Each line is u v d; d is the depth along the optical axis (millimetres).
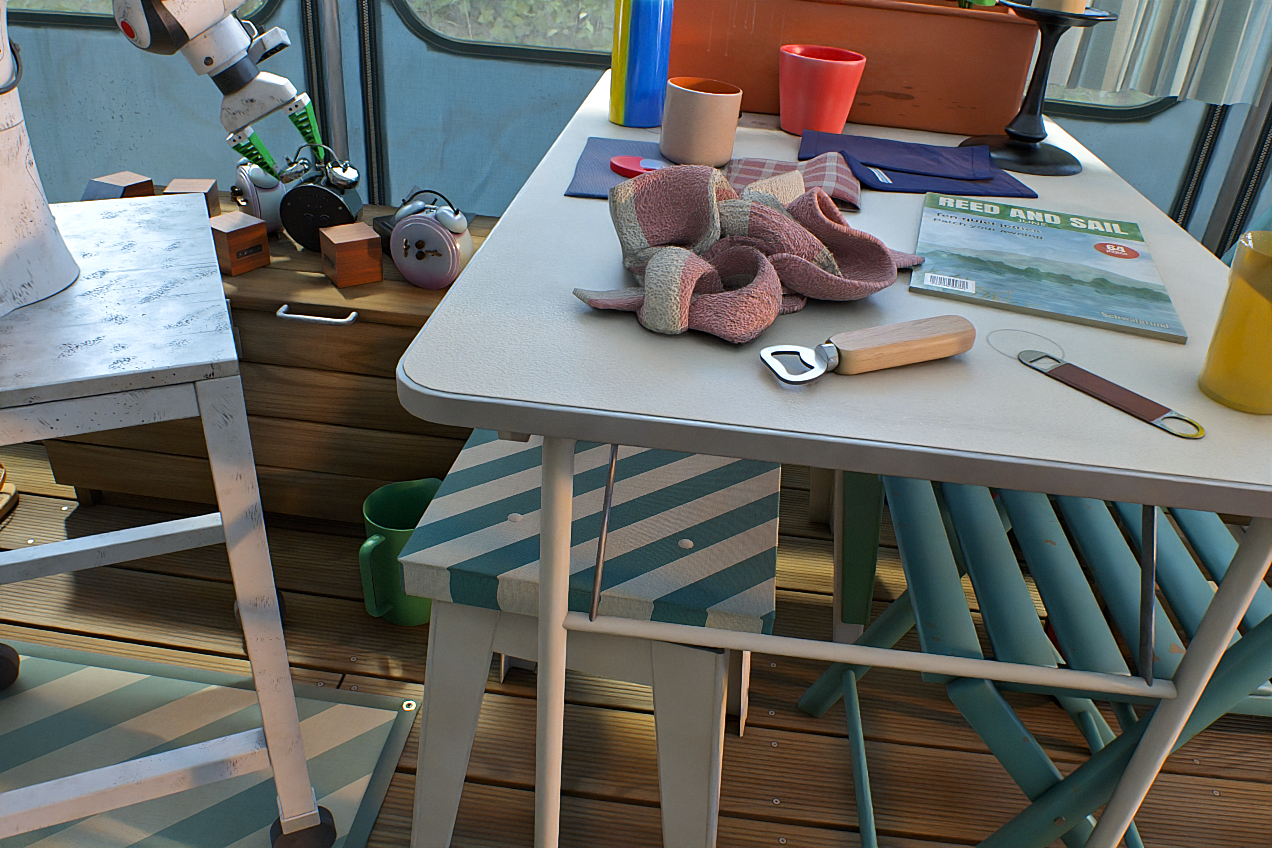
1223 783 1244
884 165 1046
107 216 973
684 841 945
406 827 1110
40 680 1246
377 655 1344
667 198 688
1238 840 1165
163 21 1130
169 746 1174
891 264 724
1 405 669
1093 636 803
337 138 1643
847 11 1182
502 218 830
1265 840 1167
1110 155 1576
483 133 1667
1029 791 819
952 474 549
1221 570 897
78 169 1774
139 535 1207
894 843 1138
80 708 1212
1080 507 974
